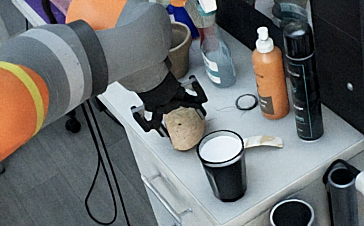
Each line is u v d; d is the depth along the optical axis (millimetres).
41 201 2701
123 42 1149
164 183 1582
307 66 1316
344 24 1292
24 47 1044
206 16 1513
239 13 1650
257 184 1382
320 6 1333
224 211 1350
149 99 1361
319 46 1408
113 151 2823
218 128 1516
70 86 1078
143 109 1416
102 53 1119
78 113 3034
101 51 1119
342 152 1401
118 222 2552
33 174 2817
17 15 3372
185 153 1481
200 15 1519
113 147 2840
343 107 1443
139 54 1173
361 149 1427
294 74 1333
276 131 1476
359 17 1241
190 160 1464
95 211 2612
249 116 1524
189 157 1471
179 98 1412
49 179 2779
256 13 1575
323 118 1477
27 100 956
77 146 2885
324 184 1422
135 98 1641
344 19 1284
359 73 1329
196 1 1648
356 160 1437
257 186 1379
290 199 1390
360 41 1274
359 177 1265
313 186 1407
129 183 2681
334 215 1430
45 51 1056
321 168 1391
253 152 1446
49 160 2857
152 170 1622
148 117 1585
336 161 1329
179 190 1493
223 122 1527
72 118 2926
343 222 1425
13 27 3392
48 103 1017
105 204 2627
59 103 1059
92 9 1205
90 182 2724
